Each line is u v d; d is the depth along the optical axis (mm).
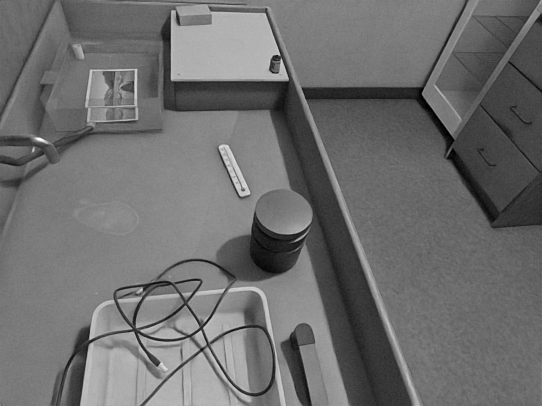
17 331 609
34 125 893
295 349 626
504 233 1908
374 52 2318
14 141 505
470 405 1358
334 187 723
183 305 600
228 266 724
